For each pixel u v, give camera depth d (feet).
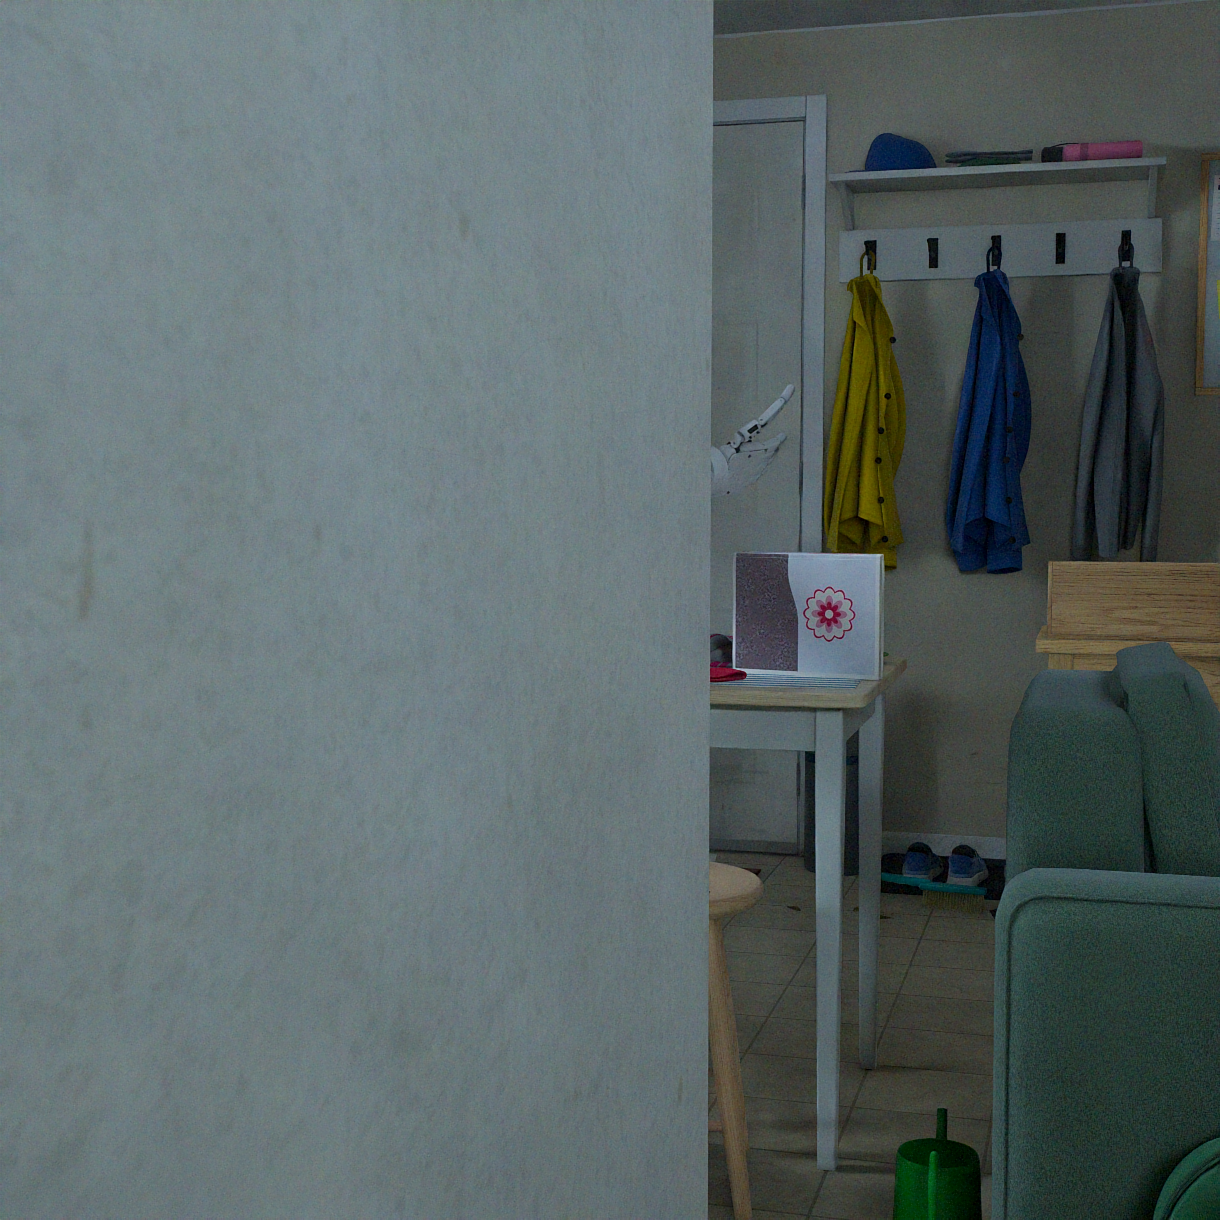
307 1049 1.310
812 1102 9.817
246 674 1.197
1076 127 15.211
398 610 1.479
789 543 16.133
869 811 10.226
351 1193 1.400
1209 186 14.917
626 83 2.249
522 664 1.839
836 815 8.669
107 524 1.015
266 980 1.237
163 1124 1.095
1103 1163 6.474
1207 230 14.934
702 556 2.816
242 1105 1.204
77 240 0.979
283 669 1.255
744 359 16.129
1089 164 14.516
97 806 1.010
